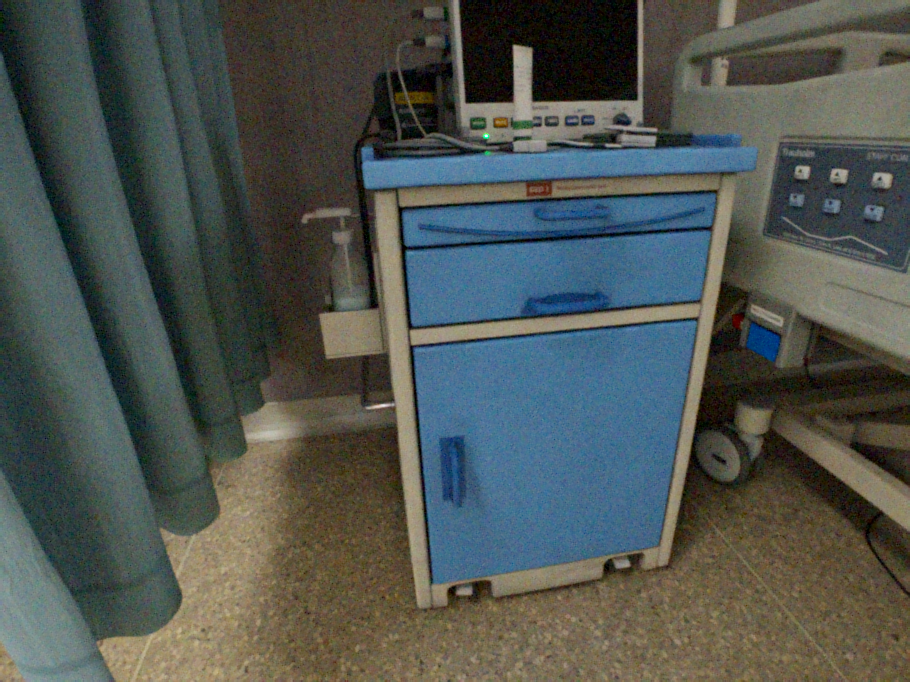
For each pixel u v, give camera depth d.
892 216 0.557
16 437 0.422
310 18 1.061
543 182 0.600
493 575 0.850
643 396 0.747
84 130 0.471
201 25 0.837
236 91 1.092
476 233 0.604
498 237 0.614
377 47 1.105
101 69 0.591
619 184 0.617
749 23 0.738
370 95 1.141
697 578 0.913
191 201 0.787
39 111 0.445
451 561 0.815
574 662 0.776
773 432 1.338
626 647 0.795
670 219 0.640
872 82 0.557
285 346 1.345
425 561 0.810
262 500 1.165
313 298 1.307
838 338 0.767
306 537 1.051
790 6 1.211
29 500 0.442
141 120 0.608
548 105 0.780
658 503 0.842
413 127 0.861
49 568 0.377
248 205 1.103
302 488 1.202
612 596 0.887
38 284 0.386
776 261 0.740
